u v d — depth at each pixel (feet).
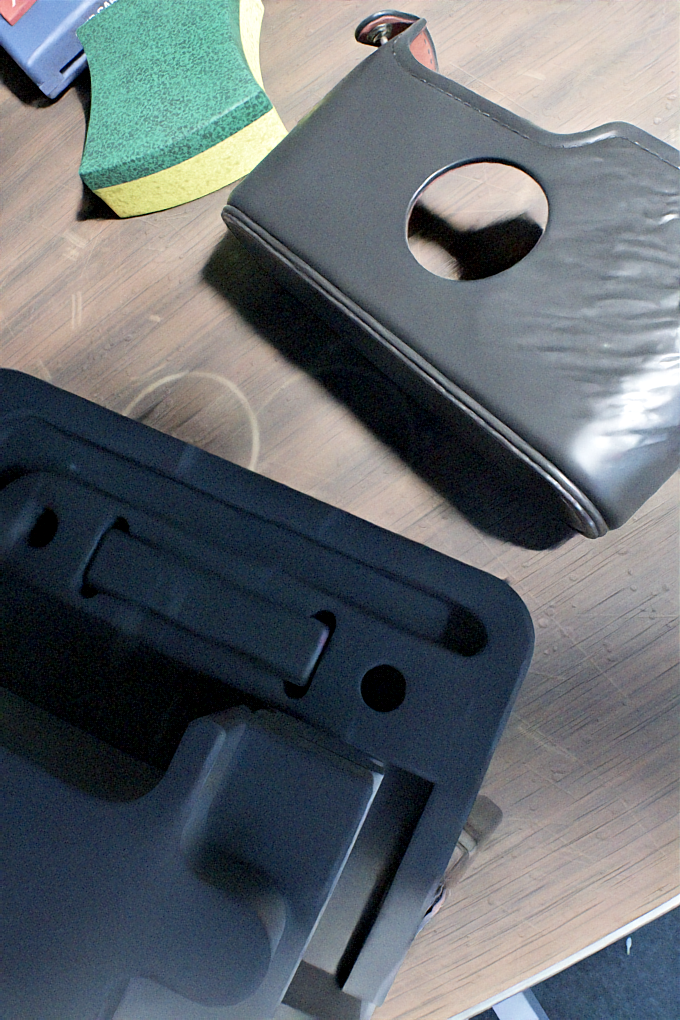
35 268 0.892
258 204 0.630
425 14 0.789
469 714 0.169
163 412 0.772
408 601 0.182
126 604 0.182
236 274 0.784
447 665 0.171
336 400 0.707
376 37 0.650
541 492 0.555
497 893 0.556
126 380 0.799
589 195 0.529
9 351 0.872
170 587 0.180
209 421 0.750
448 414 0.594
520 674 0.170
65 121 0.949
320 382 0.717
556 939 0.533
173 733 0.179
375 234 0.583
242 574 0.179
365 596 0.183
